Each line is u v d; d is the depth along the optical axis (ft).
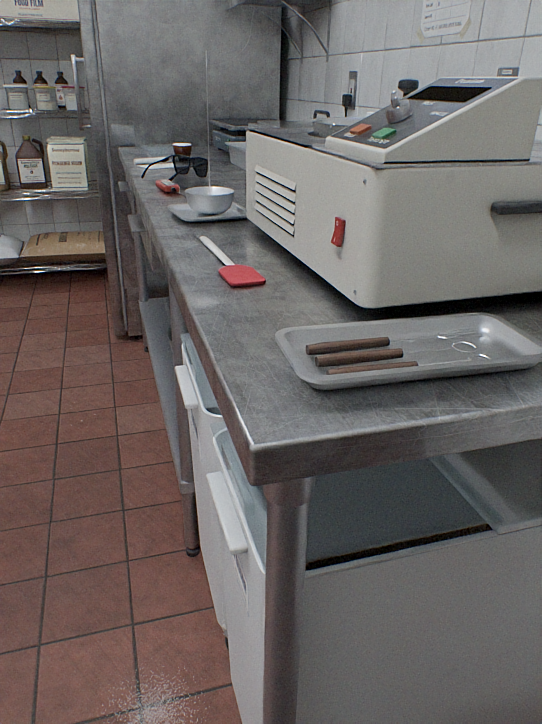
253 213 3.392
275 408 1.589
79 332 9.404
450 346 1.983
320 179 2.379
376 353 1.828
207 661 4.121
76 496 5.719
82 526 5.331
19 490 5.779
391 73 5.357
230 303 2.333
